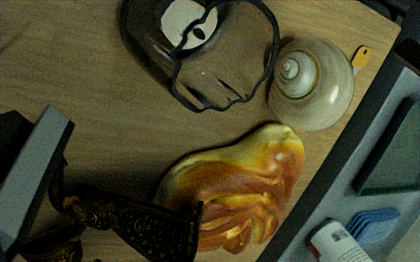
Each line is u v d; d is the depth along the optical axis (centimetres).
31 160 6.6
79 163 32.5
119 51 28.7
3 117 7.3
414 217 88.3
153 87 31.7
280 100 34.9
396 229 91.0
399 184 75.0
